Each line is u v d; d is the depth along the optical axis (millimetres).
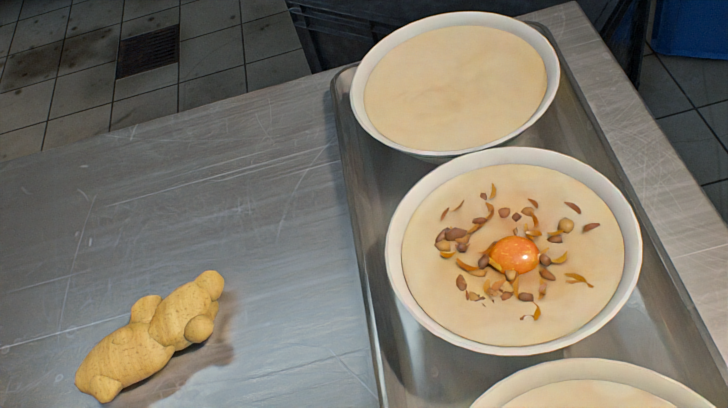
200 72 1930
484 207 353
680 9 1483
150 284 428
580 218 335
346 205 434
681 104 1481
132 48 2085
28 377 404
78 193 496
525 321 306
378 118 412
